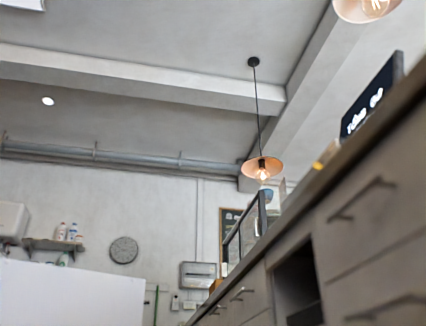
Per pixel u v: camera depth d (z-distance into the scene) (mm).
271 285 1092
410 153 552
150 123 3712
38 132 3837
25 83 3241
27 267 1040
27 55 2854
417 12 2646
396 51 1109
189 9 2625
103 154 3932
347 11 1505
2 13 2652
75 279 1092
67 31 2782
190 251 4011
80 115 3607
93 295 1099
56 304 1036
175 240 4040
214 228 4208
